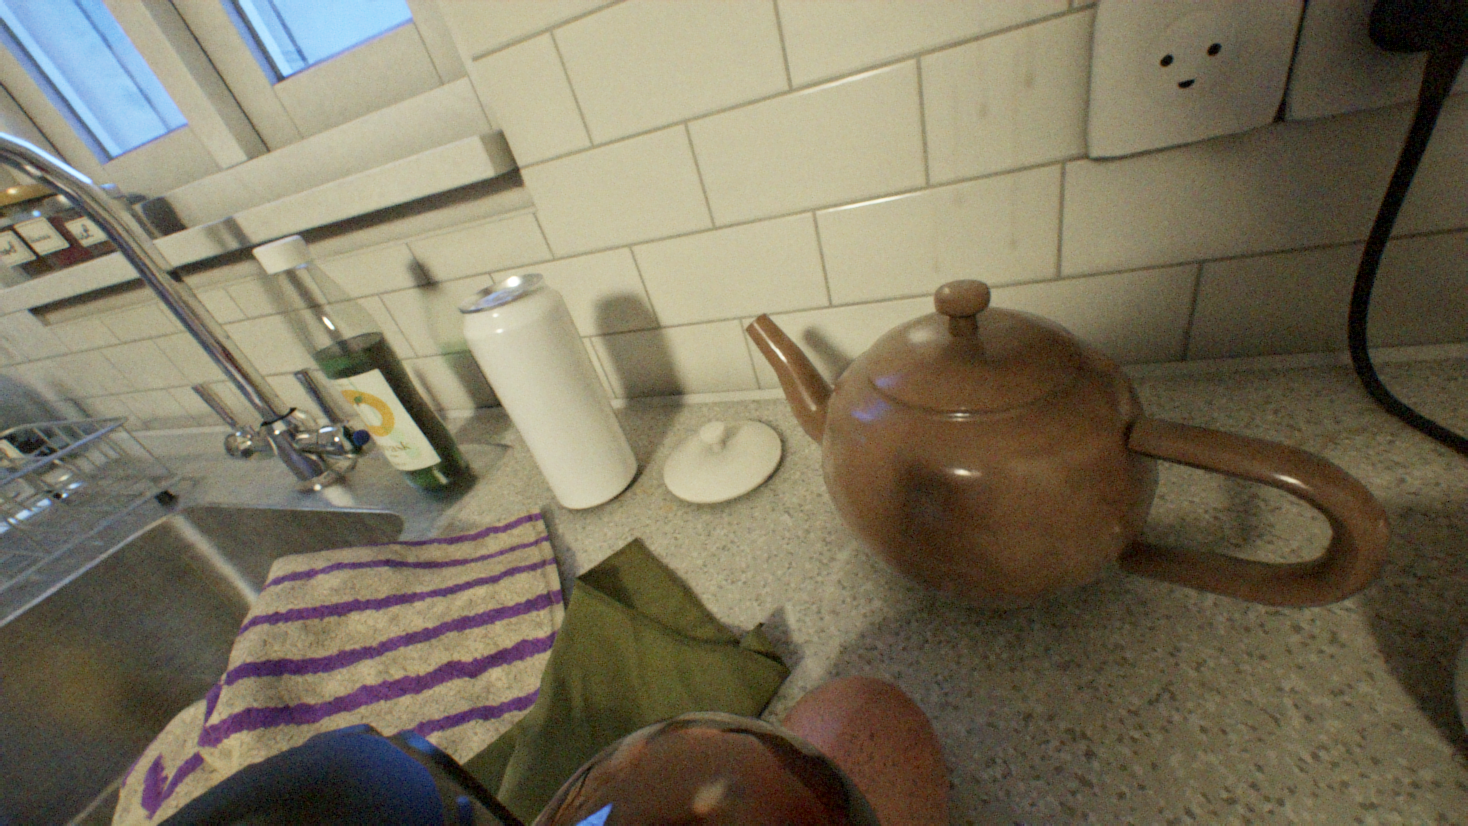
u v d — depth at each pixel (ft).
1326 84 0.837
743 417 1.452
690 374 1.569
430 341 1.810
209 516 1.901
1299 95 0.853
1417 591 0.689
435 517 1.418
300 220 1.570
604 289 1.487
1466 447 0.818
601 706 0.808
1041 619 0.784
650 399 1.649
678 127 1.186
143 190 2.403
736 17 1.040
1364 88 0.828
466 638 0.945
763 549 1.037
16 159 1.227
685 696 0.793
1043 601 0.767
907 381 0.711
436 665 0.907
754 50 1.062
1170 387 1.121
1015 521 0.627
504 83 1.243
